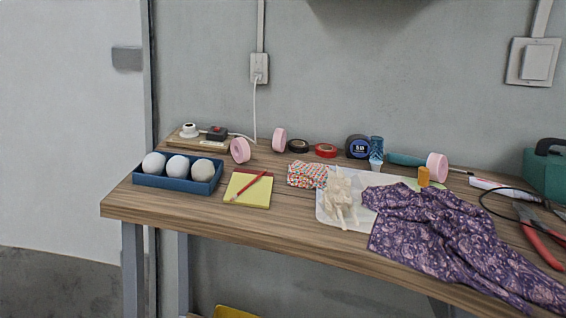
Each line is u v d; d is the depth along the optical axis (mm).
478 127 1015
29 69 1319
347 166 1016
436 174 922
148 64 1223
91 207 1351
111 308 1398
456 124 1028
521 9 945
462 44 989
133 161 1264
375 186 908
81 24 1225
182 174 905
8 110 1380
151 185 909
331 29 1073
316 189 903
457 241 680
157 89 1276
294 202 849
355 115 1098
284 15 1104
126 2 1162
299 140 1132
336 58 1084
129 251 904
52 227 1419
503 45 967
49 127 1341
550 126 977
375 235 743
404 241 722
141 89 1205
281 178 950
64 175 1360
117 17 1181
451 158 1047
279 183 927
